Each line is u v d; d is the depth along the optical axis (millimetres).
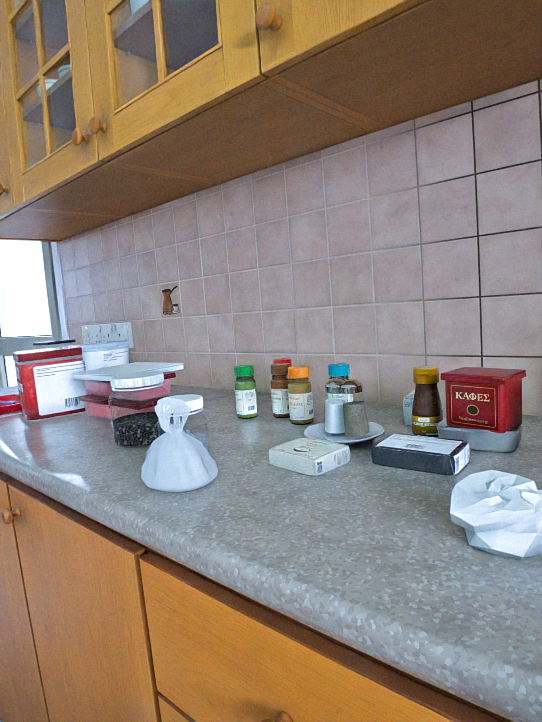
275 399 913
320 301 1053
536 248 753
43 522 755
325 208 1011
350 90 719
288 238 1089
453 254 844
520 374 628
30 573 839
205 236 1275
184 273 1356
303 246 1064
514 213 768
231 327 1256
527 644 279
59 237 1768
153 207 1412
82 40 942
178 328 1409
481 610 315
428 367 721
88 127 913
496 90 748
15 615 948
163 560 546
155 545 490
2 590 985
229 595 469
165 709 572
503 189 774
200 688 510
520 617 304
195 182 1177
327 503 511
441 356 885
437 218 854
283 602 371
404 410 792
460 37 582
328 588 357
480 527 386
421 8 516
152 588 548
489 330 821
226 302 1256
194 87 742
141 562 556
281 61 625
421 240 880
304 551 415
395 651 306
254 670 441
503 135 761
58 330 1953
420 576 362
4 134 1259
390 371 961
